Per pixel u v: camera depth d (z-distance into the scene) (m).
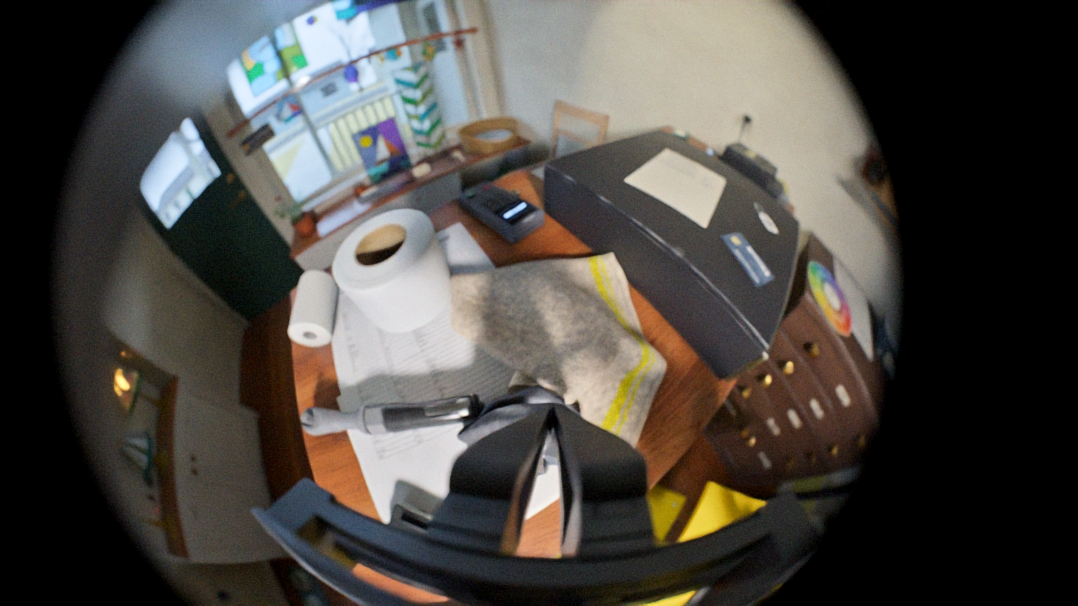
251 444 0.985
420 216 0.350
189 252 1.096
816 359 0.215
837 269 0.207
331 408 0.309
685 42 0.402
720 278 0.199
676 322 0.272
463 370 0.317
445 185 1.636
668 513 0.606
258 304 1.746
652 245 0.263
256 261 1.530
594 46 0.748
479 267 0.415
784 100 0.213
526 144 1.657
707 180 0.303
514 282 0.351
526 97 1.402
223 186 1.052
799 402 0.265
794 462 0.230
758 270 0.187
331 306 0.387
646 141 0.404
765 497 0.307
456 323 0.331
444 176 1.577
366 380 0.329
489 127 1.730
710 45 0.329
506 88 1.504
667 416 0.225
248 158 1.056
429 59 1.182
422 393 0.307
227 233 1.251
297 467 1.010
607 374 0.258
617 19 0.548
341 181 1.667
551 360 0.252
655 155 0.365
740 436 0.512
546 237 0.431
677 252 0.232
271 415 1.227
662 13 0.378
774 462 0.323
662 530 0.563
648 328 0.298
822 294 0.211
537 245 0.423
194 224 1.031
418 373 0.325
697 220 0.253
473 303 0.348
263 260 1.564
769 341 0.141
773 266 0.183
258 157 1.166
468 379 0.309
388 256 0.398
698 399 0.222
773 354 0.367
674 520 0.577
